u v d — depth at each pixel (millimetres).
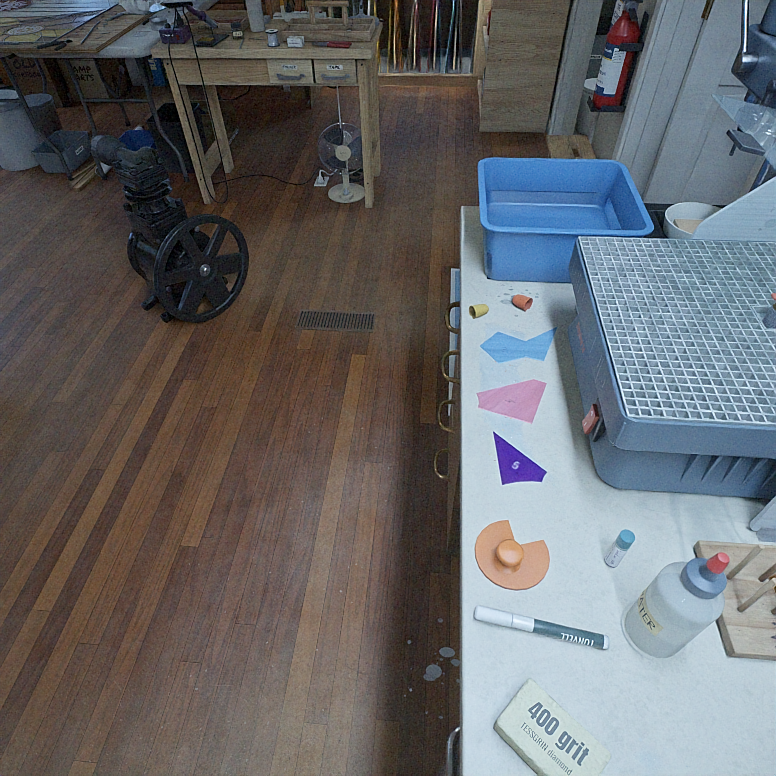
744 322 666
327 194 3029
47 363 2138
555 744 486
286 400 1975
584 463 727
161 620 1445
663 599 498
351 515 1647
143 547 1590
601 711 528
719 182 2076
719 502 682
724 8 1684
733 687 540
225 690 1326
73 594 1499
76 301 2408
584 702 534
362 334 2214
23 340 2236
